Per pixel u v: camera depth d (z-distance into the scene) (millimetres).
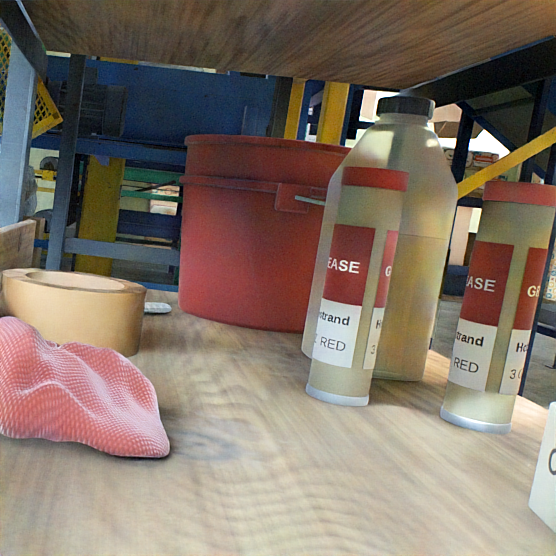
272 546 254
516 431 444
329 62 762
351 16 579
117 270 5662
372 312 451
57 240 1817
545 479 308
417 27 589
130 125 2422
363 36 638
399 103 538
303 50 720
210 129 2406
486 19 545
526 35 575
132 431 321
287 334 698
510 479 355
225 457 338
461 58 676
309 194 660
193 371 501
